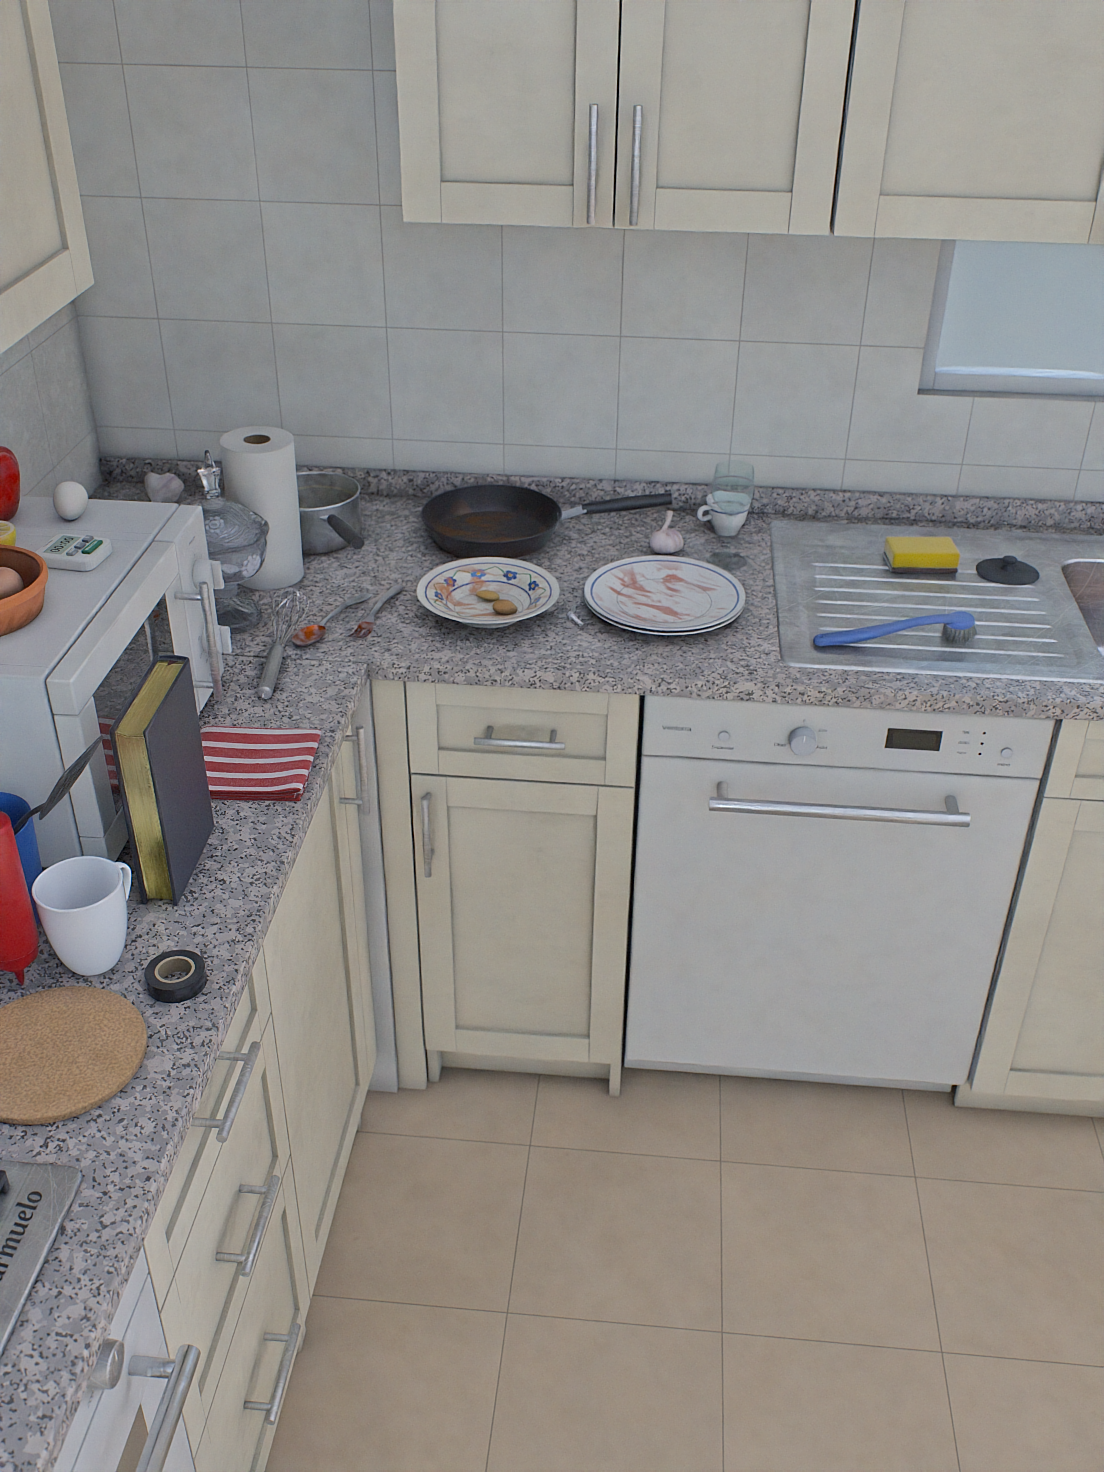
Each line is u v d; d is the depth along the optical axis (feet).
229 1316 5.407
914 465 8.047
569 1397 6.760
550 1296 7.222
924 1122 8.212
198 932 5.092
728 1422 6.662
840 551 7.834
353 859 7.182
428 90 6.199
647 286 7.642
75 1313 3.793
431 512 7.956
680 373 7.886
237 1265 5.565
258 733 6.143
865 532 7.997
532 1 5.993
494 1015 8.036
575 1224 7.593
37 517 5.962
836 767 6.910
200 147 7.470
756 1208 7.692
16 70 4.911
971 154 6.155
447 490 8.343
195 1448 5.066
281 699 6.442
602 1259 7.410
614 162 6.310
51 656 4.979
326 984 6.854
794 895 7.358
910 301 7.553
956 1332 7.070
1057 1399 6.774
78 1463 3.952
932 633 7.036
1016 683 6.621
